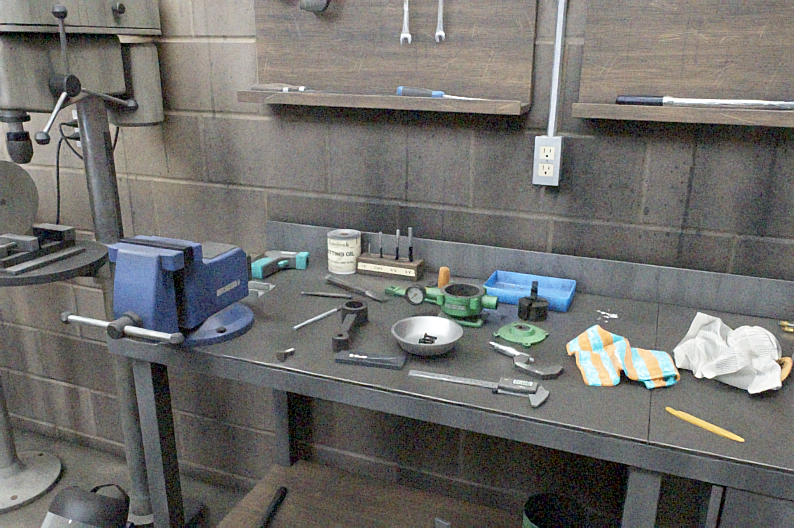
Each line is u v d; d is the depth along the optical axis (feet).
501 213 5.455
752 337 3.882
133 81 5.817
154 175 6.654
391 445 6.555
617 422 3.485
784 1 4.272
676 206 4.938
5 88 4.690
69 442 8.404
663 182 4.923
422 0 5.111
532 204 5.331
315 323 4.682
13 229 6.417
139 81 5.842
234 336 4.428
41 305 7.839
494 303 4.579
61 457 8.099
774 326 4.703
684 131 4.770
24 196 6.485
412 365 4.083
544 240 5.381
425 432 6.360
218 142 6.257
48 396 8.287
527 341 4.377
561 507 5.580
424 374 3.948
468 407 3.650
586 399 3.709
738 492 3.259
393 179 5.711
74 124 6.441
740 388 3.844
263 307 4.957
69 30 4.983
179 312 4.223
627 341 4.170
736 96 4.527
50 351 8.022
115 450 8.119
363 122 5.669
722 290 4.909
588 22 4.729
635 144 4.915
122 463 7.995
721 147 4.713
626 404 3.661
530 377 3.949
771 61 4.394
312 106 5.791
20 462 7.588
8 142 4.975
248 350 4.262
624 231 5.130
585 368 4.002
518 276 5.402
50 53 4.979
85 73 5.296
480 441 6.166
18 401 8.542
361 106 5.194
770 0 4.298
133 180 6.771
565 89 4.983
